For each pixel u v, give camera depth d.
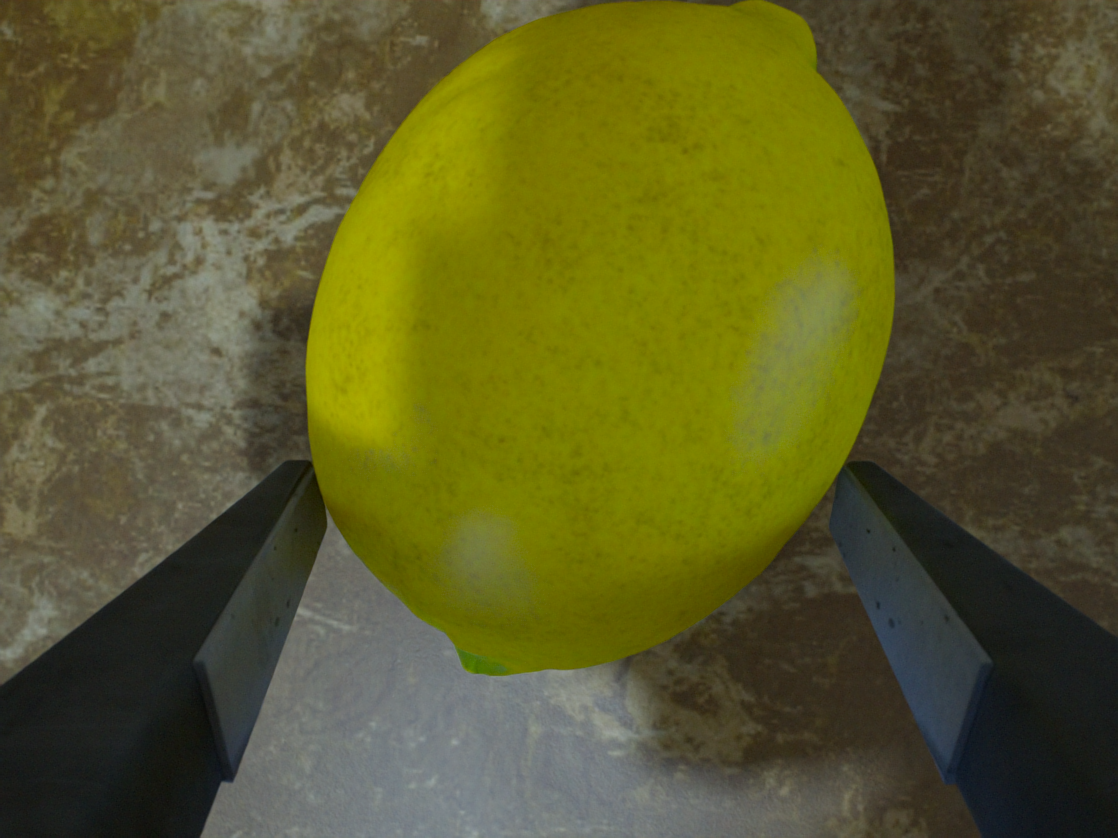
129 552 0.158
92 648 0.081
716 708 0.154
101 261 0.158
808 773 0.154
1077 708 0.073
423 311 0.089
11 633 0.158
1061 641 0.082
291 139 0.157
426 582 0.098
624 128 0.086
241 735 0.090
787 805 0.154
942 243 0.153
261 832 0.157
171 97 0.158
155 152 0.158
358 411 0.095
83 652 0.080
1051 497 0.152
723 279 0.085
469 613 0.099
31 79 0.158
